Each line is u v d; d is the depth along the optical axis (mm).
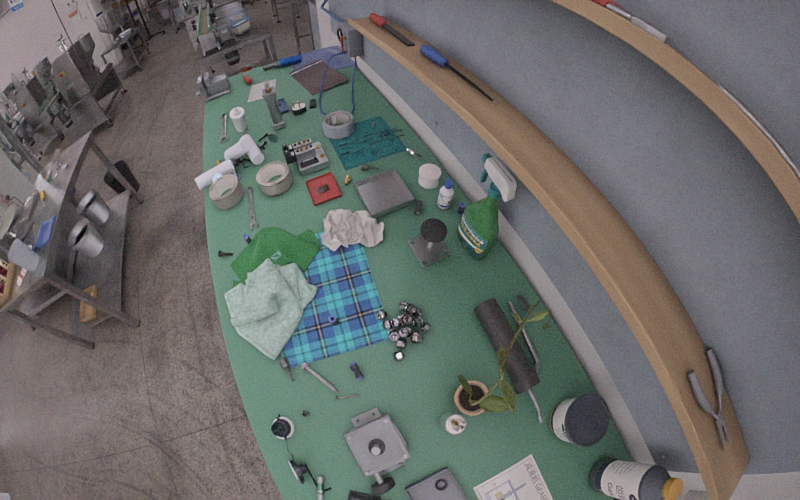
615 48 251
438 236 612
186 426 1083
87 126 2116
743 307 196
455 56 549
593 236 337
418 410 542
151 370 1195
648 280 308
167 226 1672
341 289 664
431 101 726
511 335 573
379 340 610
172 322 1352
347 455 488
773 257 149
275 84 1123
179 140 2145
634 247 333
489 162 520
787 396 119
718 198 206
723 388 224
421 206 781
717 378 224
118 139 2233
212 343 1324
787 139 102
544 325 636
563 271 530
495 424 529
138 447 956
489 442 509
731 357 216
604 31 250
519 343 572
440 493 452
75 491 642
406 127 967
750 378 183
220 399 1185
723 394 220
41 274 627
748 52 104
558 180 383
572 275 509
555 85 371
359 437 453
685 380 238
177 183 1873
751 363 183
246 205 776
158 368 1209
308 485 448
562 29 303
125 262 1509
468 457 494
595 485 420
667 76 208
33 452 624
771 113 109
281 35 3388
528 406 547
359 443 447
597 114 329
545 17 315
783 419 117
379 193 808
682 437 301
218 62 3005
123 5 3790
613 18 162
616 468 395
